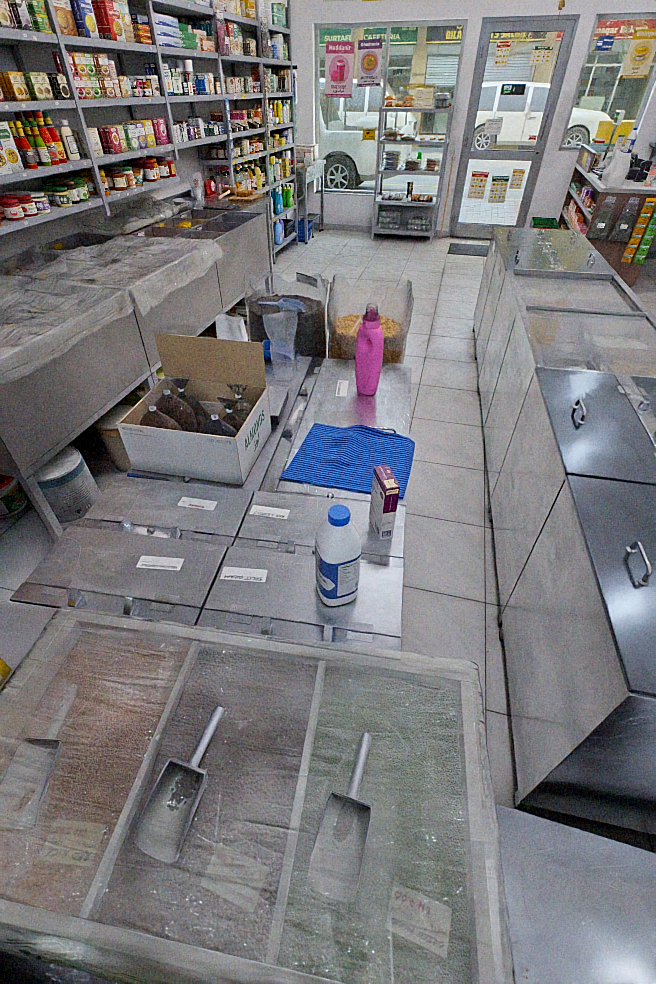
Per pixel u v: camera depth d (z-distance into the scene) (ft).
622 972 3.194
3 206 7.366
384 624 2.968
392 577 3.251
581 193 16.330
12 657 2.777
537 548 4.680
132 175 9.759
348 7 17.074
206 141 12.084
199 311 9.142
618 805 3.762
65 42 7.690
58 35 7.536
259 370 4.416
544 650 4.114
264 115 14.933
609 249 14.520
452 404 10.030
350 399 5.399
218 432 4.049
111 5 8.475
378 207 20.908
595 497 3.885
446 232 20.895
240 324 5.509
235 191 13.718
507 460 6.502
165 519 3.787
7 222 7.409
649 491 3.939
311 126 19.734
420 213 20.697
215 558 3.387
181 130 11.239
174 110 12.185
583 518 3.697
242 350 4.313
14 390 5.477
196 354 4.452
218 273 9.579
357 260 18.313
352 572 2.864
